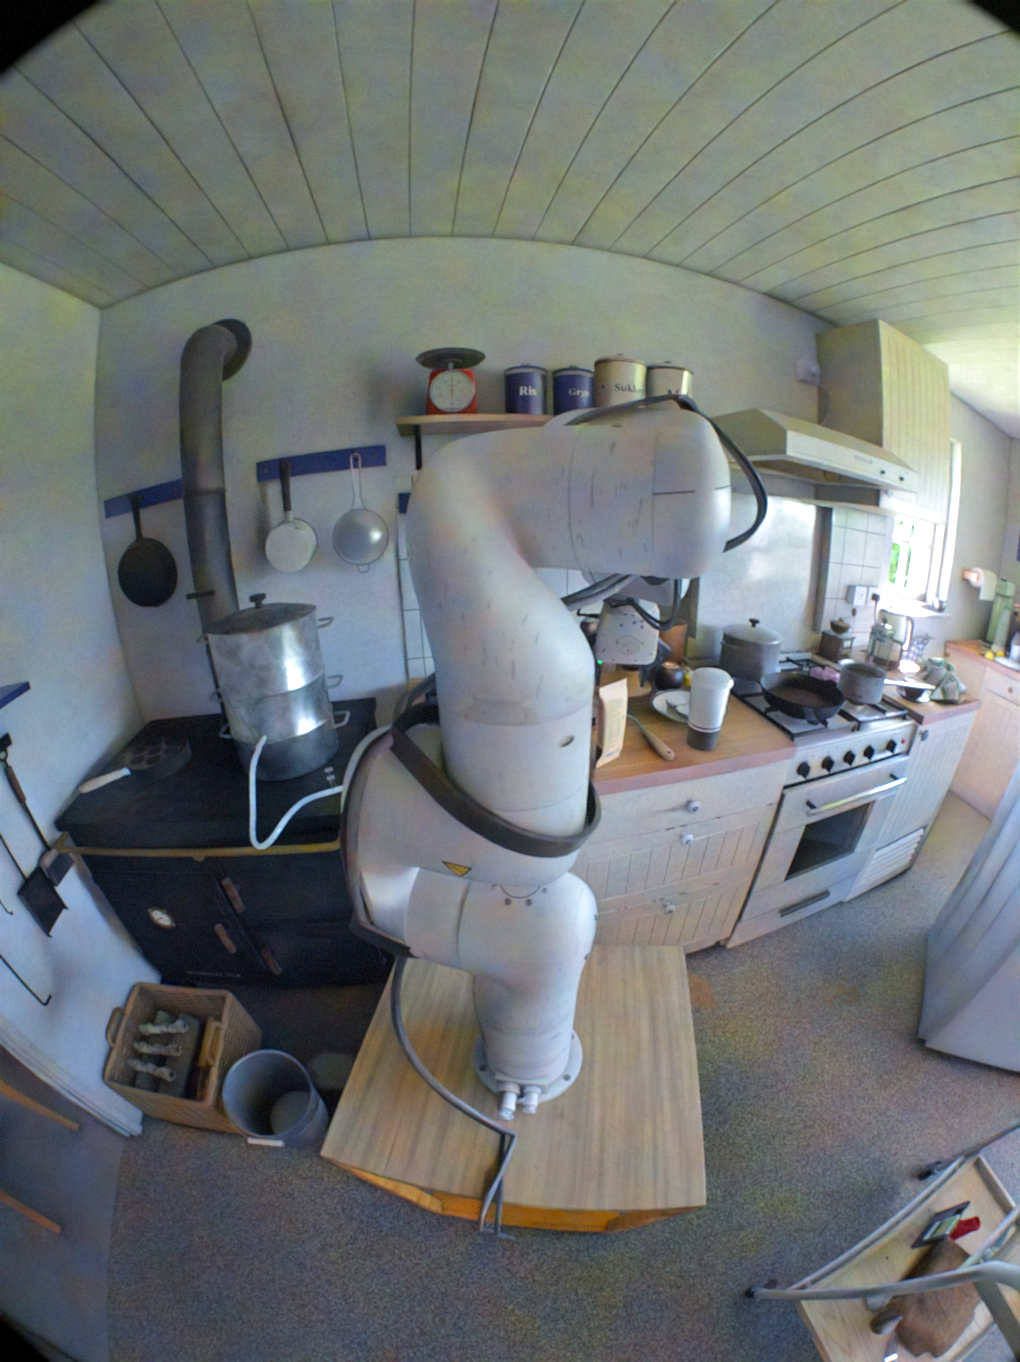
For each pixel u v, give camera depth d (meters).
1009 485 1.664
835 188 0.447
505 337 1.056
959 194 0.259
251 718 0.860
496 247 0.923
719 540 0.210
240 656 0.805
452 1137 0.336
